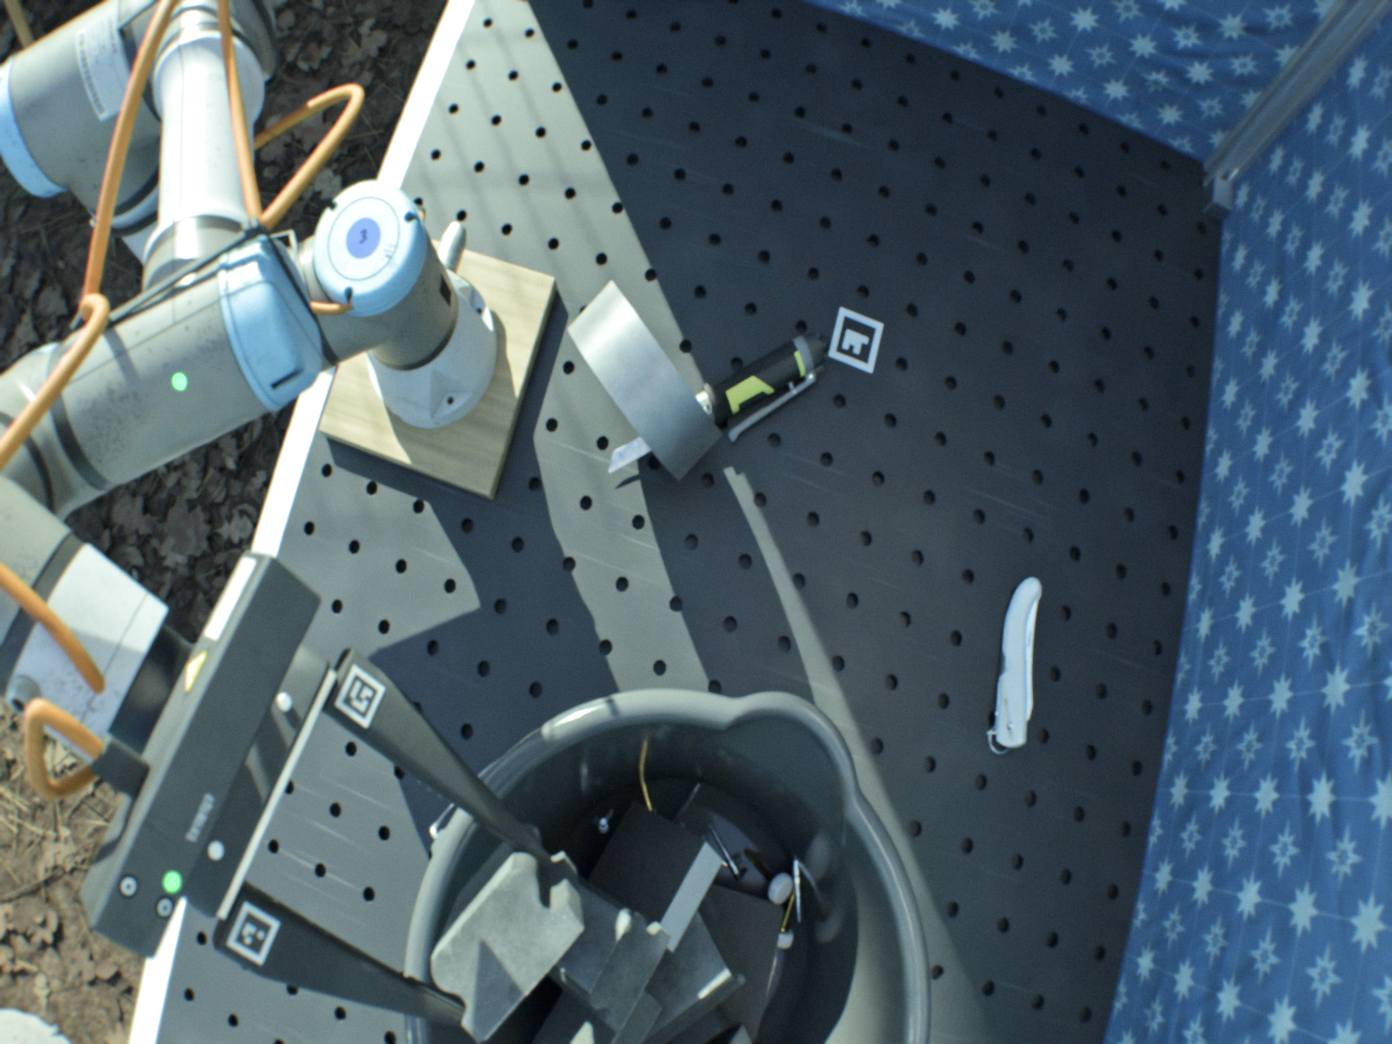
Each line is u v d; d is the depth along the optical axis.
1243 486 0.738
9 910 1.557
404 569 0.820
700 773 0.718
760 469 0.825
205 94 0.394
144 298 0.333
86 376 0.327
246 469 1.739
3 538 0.273
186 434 0.350
